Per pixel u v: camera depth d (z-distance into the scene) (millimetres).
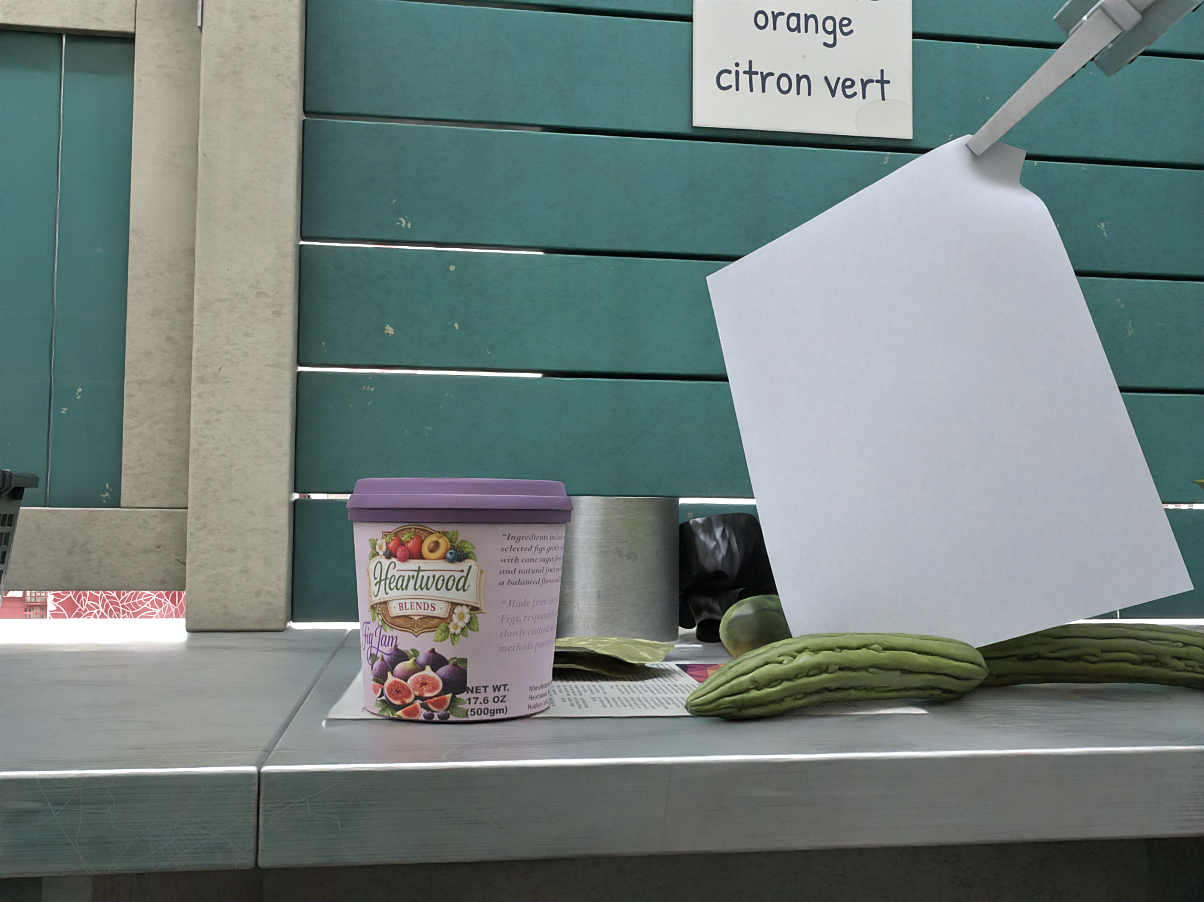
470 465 1029
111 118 1027
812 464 708
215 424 965
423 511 549
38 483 908
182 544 1004
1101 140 1136
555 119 1056
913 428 678
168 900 631
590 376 1070
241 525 964
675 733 536
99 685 665
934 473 670
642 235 1063
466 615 552
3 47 1016
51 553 988
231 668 742
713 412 1064
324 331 1016
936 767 500
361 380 1019
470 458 1029
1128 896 1127
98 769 452
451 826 469
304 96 1024
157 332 1010
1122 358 1127
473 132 1044
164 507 1004
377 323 1023
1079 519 637
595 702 617
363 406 1018
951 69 1116
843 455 698
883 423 687
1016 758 506
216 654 813
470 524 551
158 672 720
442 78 1043
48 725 541
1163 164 1149
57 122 1020
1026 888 1112
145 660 777
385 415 1020
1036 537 644
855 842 493
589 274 1053
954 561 660
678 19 1086
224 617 958
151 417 1005
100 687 658
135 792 451
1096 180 1133
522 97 1053
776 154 1086
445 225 1036
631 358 1055
